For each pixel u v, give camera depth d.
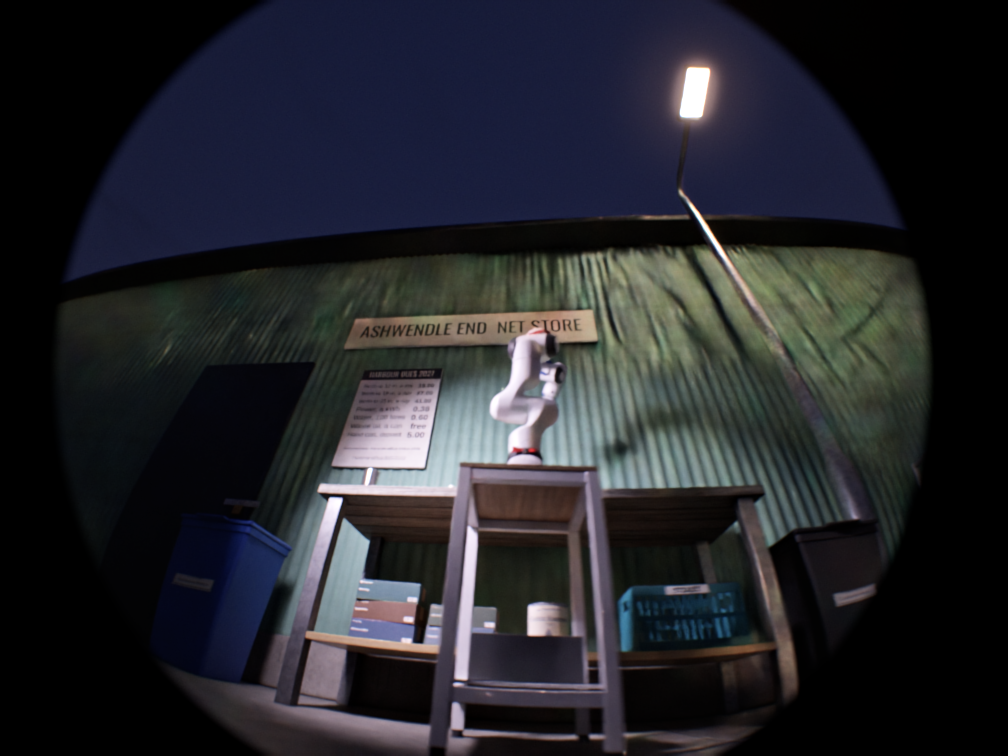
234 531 1.560
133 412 2.849
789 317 2.859
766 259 3.388
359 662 1.606
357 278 3.748
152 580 1.905
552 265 3.587
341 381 2.862
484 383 2.702
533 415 1.359
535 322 3.038
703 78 2.988
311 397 2.775
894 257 3.333
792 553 1.358
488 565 1.919
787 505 1.931
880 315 2.807
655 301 3.108
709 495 1.403
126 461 2.539
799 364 2.548
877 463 2.003
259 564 1.616
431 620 1.308
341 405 2.710
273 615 1.814
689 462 2.181
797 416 2.278
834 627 1.106
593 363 2.741
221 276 4.133
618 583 1.799
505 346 2.933
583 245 3.728
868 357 2.536
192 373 3.089
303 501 2.238
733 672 1.399
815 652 1.134
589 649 1.629
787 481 2.026
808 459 2.084
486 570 1.900
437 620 1.307
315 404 2.719
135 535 2.096
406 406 2.597
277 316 3.493
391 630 1.297
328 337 3.195
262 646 1.700
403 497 1.542
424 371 2.796
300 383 2.827
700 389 2.502
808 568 1.261
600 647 0.777
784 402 2.374
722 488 1.413
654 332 2.886
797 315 2.863
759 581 1.213
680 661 1.245
